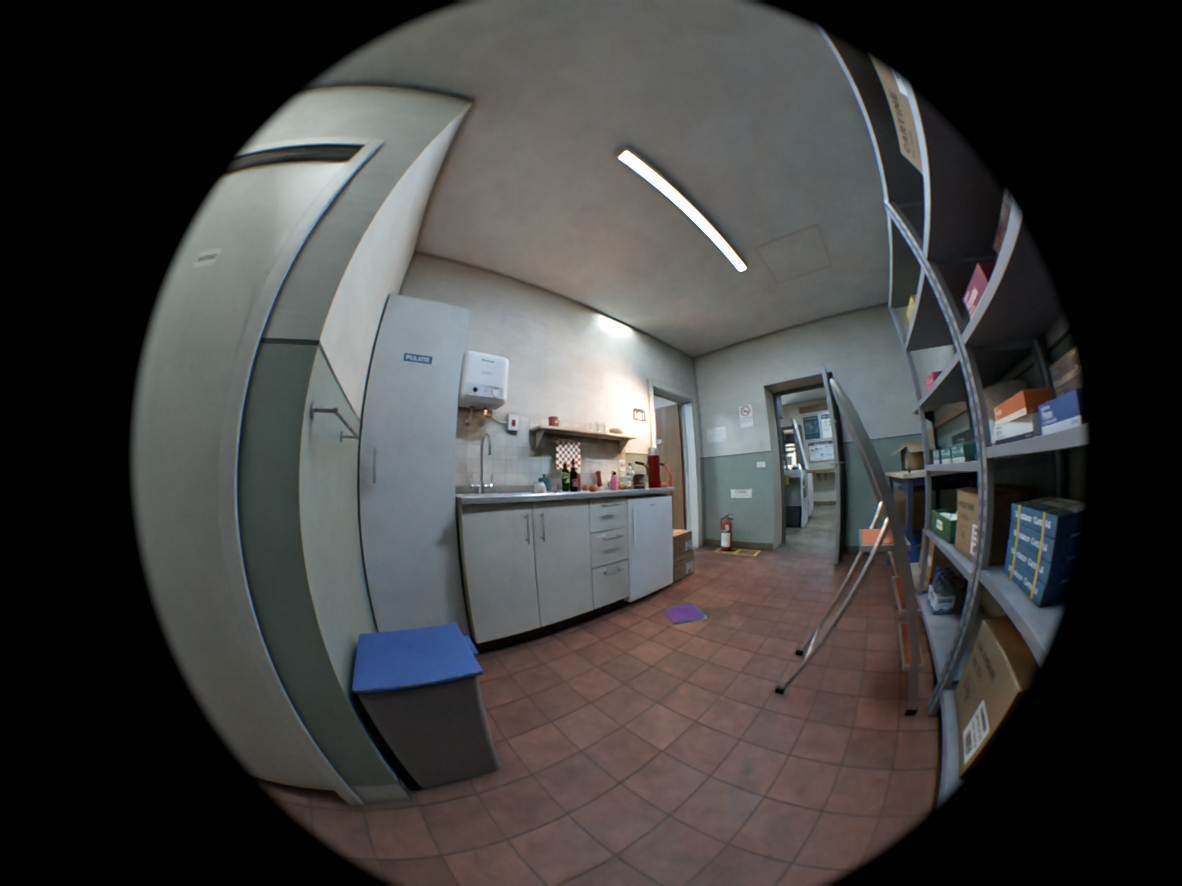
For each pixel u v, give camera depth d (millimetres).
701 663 1142
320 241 301
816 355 2643
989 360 299
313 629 290
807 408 7025
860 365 2235
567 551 1633
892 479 1623
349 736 240
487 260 1839
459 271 1790
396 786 242
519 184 1163
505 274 2058
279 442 299
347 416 732
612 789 451
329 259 334
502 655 1240
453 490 1306
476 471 1855
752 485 3302
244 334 198
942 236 237
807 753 416
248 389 234
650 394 3208
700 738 645
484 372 1697
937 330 693
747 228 1509
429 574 1162
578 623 1688
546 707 862
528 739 662
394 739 329
